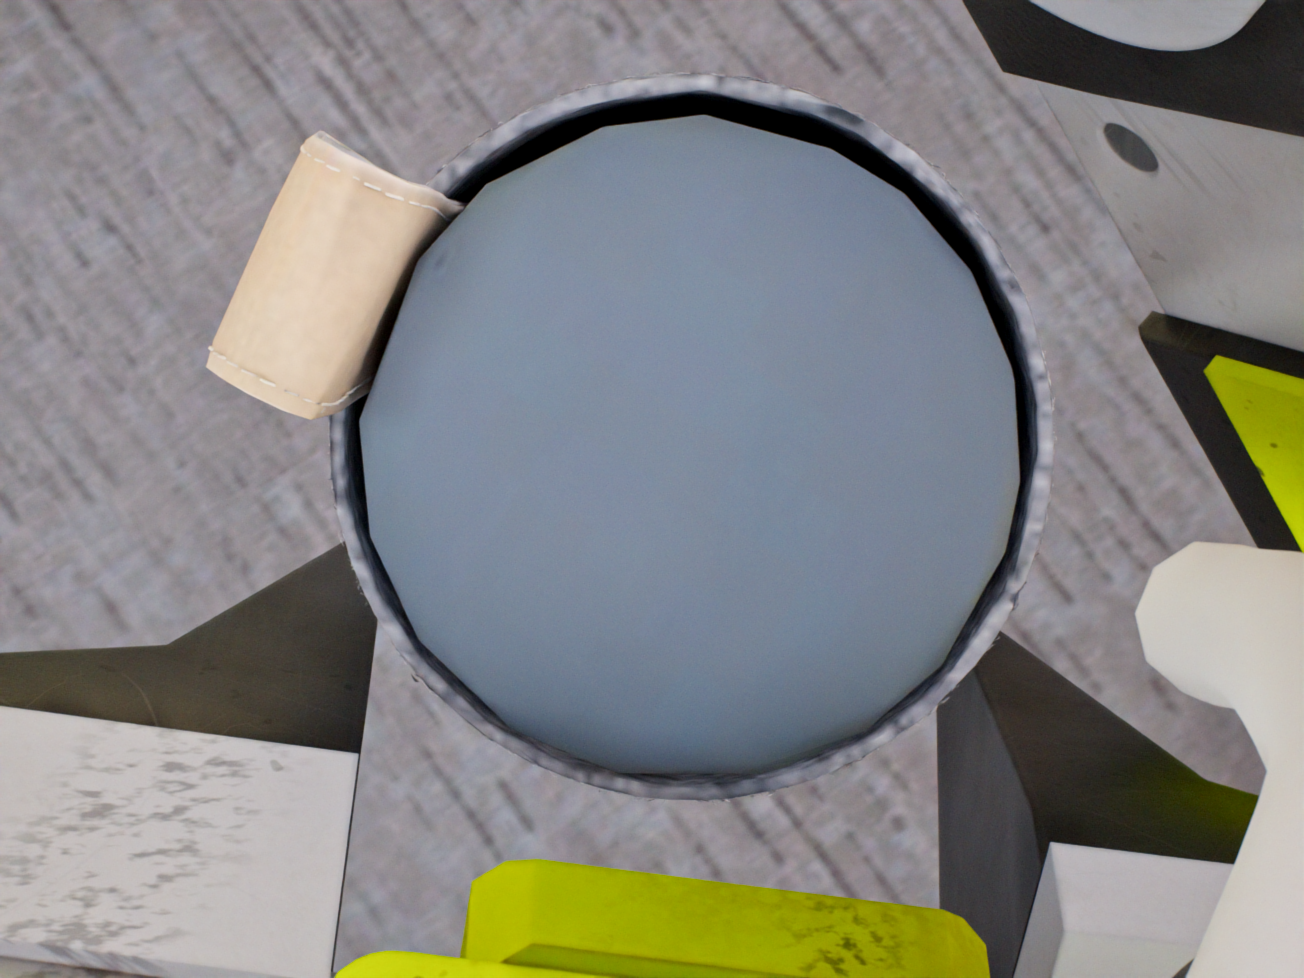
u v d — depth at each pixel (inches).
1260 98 10.54
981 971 8.93
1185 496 23.78
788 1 24.55
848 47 24.49
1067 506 23.68
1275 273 11.51
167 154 23.85
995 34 11.45
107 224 23.68
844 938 8.77
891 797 23.03
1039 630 23.43
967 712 11.74
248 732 10.17
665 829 22.85
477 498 9.55
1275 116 10.56
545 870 8.84
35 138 23.81
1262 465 12.27
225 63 24.07
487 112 24.13
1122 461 23.81
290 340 9.44
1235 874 4.07
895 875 22.89
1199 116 11.04
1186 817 10.51
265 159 23.90
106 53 24.02
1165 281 12.14
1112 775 10.81
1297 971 3.90
